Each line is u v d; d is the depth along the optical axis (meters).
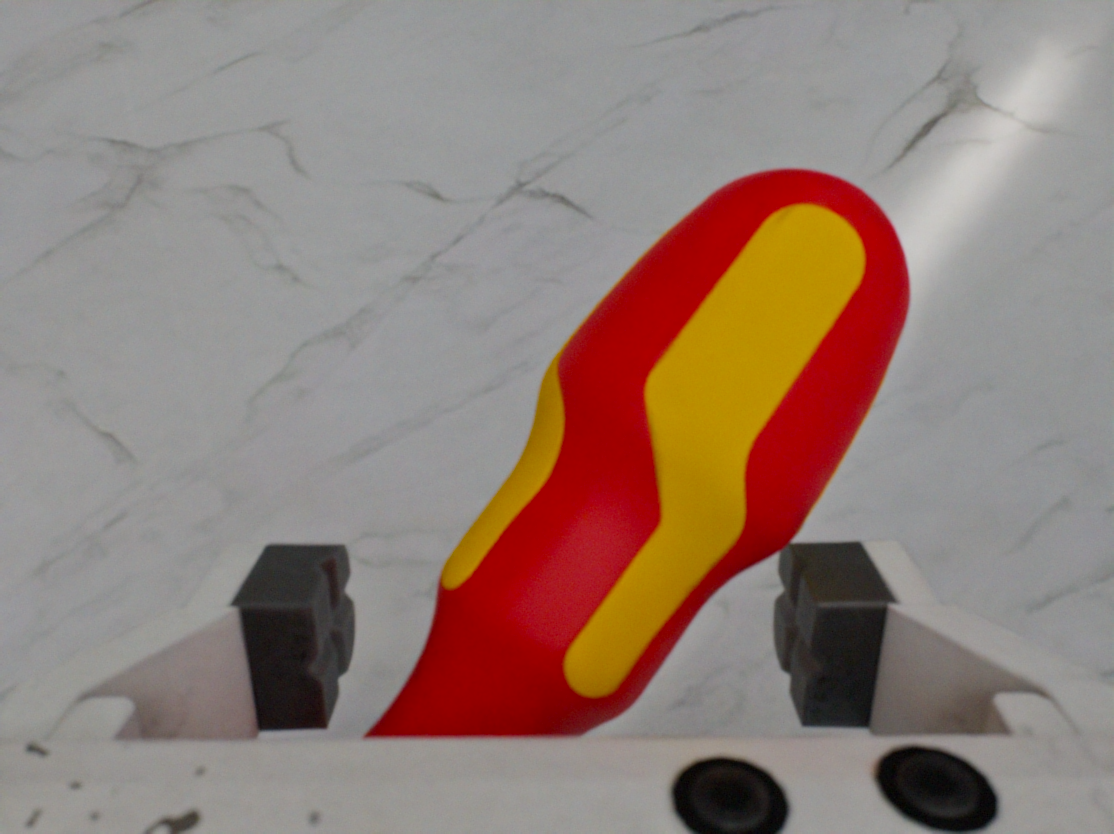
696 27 0.303
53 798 0.064
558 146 0.283
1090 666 0.235
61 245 0.262
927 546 0.244
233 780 0.065
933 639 0.098
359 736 0.220
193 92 0.283
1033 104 0.299
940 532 0.246
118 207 0.267
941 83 0.300
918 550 0.244
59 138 0.274
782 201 0.105
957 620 0.099
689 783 0.065
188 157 0.275
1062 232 0.282
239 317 0.257
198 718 0.100
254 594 0.105
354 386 0.251
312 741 0.071
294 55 0.290
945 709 0.098
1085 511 0.250
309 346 0.255
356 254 0.266
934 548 0.244
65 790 0.065
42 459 0.239
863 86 0.298
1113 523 0.249
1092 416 0.260
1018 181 0.288
